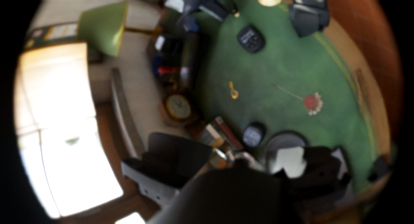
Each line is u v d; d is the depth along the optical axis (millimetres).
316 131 223
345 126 164
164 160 72
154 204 370
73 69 171
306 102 235
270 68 282
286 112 274
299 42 218
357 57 115
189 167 90
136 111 437
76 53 150
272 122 302
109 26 256
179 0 346
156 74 555
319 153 51
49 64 86
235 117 372
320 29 124
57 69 120
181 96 433
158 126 466
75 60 160
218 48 365
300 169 52
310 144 235
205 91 427
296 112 256
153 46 613
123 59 537
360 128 127
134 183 384
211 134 374
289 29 224
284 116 278
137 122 413
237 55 332
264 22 260
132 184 353
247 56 314
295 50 230
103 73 406
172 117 365
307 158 52
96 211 143
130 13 929
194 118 426
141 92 507
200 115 446
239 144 362
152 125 450
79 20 161
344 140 164
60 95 171
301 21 127
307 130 240
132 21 845
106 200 227
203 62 411
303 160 52
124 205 261
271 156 102
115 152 389
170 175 66
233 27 318
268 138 314
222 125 377
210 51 385
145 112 464
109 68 444
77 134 454
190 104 441
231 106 374
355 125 141
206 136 389
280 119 286
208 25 369
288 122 273
